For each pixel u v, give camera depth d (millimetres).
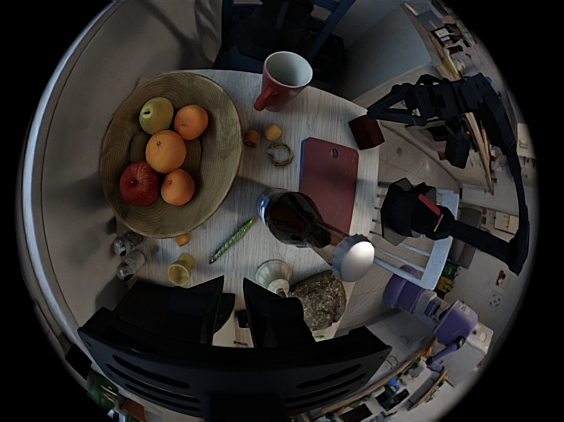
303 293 333
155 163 205
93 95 105
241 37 244
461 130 103
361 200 387
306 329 70
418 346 887
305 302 323
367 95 764
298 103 314
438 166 1559
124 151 213
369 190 389
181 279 273
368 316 1602
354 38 689
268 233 345
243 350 52
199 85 206
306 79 211
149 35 153
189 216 250
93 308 137
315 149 331
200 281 327
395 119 148
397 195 408
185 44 348
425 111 112
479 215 1152
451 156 141
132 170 186
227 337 275
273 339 64
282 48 265
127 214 210
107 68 101
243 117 295
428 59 270
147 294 256
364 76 724
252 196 325
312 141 327
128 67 162
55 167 66
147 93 184
